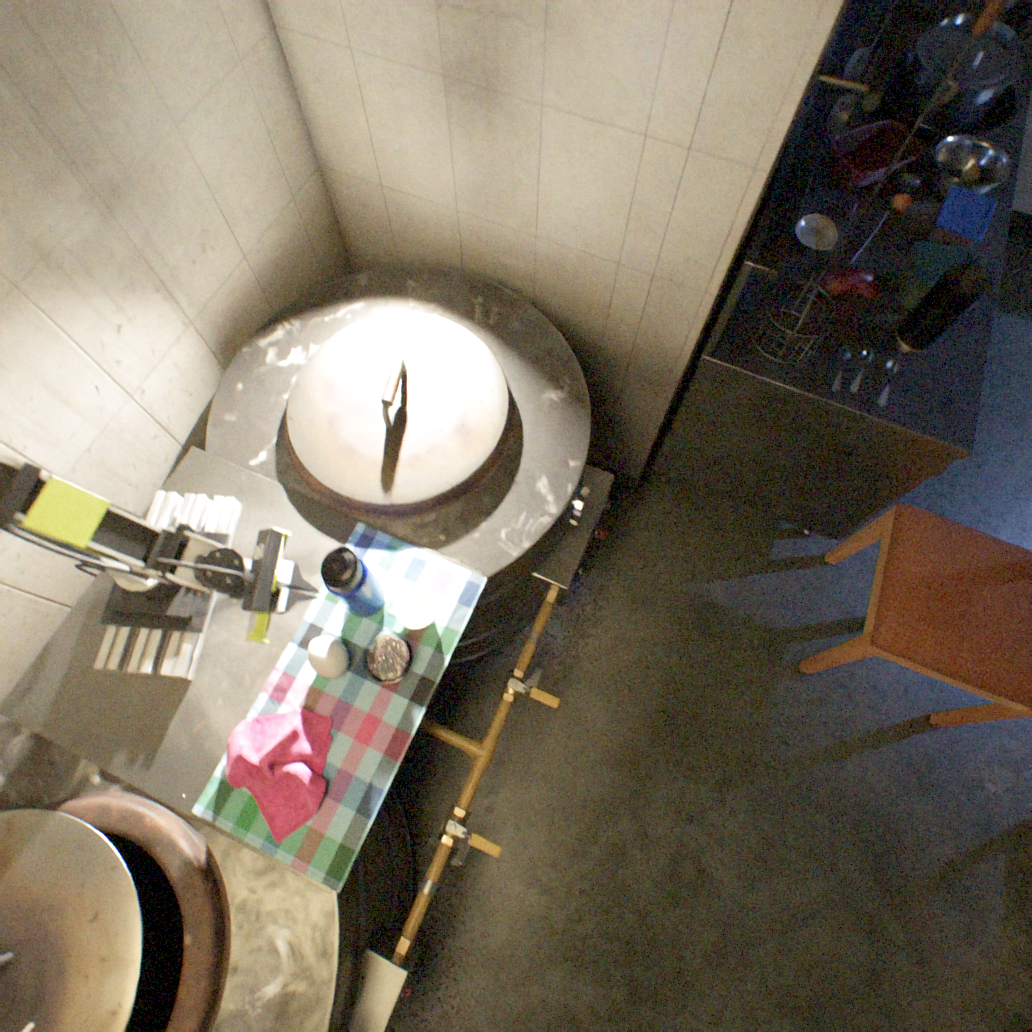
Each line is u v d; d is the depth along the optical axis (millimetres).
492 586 1248
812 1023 1611
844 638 2011
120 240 1053
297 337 1386
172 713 1060
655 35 924
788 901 1717
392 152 1335
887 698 1935
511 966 1655
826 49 850
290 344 1378
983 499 2214
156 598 1066
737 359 1531
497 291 1441
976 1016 1620
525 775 1844
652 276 1330
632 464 2062
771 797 1821
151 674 1056
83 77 904
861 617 2039
